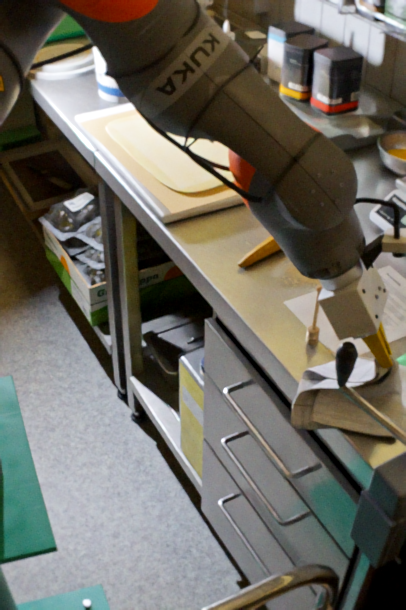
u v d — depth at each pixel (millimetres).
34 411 2230
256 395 1295
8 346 2455
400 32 1537
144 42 747
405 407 1067
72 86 2000
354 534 982
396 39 1687
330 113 1595
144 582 1782
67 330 2520
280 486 1314
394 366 996
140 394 2018
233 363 1345
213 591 1763
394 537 915
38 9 772
